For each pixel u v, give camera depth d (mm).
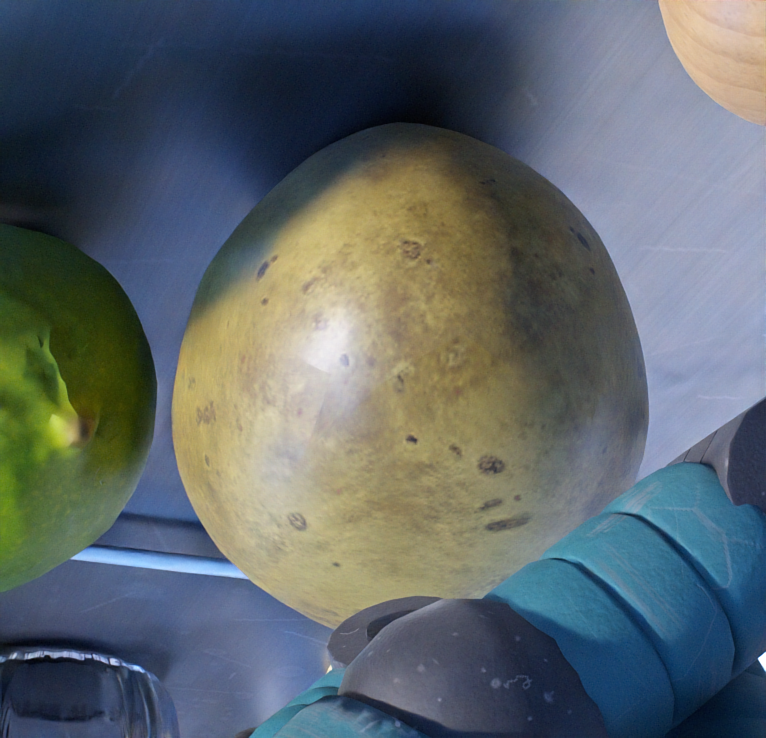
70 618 427
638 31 257
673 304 322
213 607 426
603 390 238
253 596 421
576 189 290
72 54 251
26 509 250
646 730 137
